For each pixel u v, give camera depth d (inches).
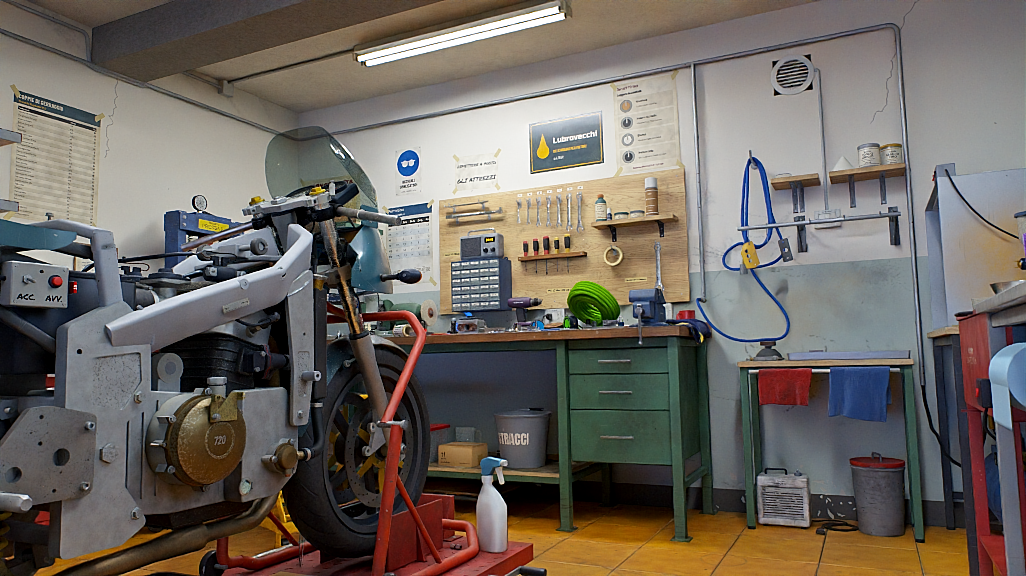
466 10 141.78
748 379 141.55
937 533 121.02
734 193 145.34
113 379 48.89
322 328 68.21
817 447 135.26
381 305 165.94
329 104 191.66
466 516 141.99
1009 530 64.30
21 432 42.78
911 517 126.20
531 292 162.17
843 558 107.52
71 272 50.44
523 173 166.54
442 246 173.36
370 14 126.07
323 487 72.70
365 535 78.73
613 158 157.18
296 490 71.56
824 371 120.79
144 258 55.89
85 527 46.42
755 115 144.66
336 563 81.97
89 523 46.67
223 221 157.64
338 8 123.70
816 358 123.76
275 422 62.59
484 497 86.39
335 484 77.10
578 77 162.24
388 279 73.38
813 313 137.27
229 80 174.09
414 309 161.46
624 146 156.15
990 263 100.71
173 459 52.65
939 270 127.19
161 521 56.31
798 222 129.62
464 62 166.50
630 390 126.62
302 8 123.43
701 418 141.68
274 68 167.60
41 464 43.70
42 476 43.71
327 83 177.25
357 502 87.67
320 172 193.25
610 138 157.83
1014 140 125.19
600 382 129.13
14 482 42.36
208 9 131.02
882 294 132.34
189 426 53.03
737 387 142.34
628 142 155.80
